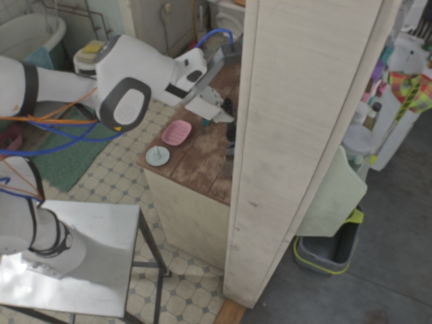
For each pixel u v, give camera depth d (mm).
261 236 878
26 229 659
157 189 1321
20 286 901
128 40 557
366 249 1844
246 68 476
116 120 583
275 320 1608
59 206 1077
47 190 2075
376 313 1610
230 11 2913
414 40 1870
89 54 2183
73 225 1036
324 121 473
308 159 554
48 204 1081
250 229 876
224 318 1613
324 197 798
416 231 1906
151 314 1622
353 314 1614
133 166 2204
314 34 377
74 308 872
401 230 1914
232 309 1642
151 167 1173
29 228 669
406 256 1807
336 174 713
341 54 379
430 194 2073
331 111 453
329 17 351
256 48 434
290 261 1809
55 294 894
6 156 2181
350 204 769
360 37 350
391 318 1589
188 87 630
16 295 884
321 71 412
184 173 1158
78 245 950
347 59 380
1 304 897
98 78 574
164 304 1657
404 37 1884
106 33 2325
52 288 904
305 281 1736
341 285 1716
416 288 1684
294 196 658
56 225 823
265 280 1170
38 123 547
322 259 1544
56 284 913
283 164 597
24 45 2528
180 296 1686
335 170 705
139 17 2204
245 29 425
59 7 2407
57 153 2256
